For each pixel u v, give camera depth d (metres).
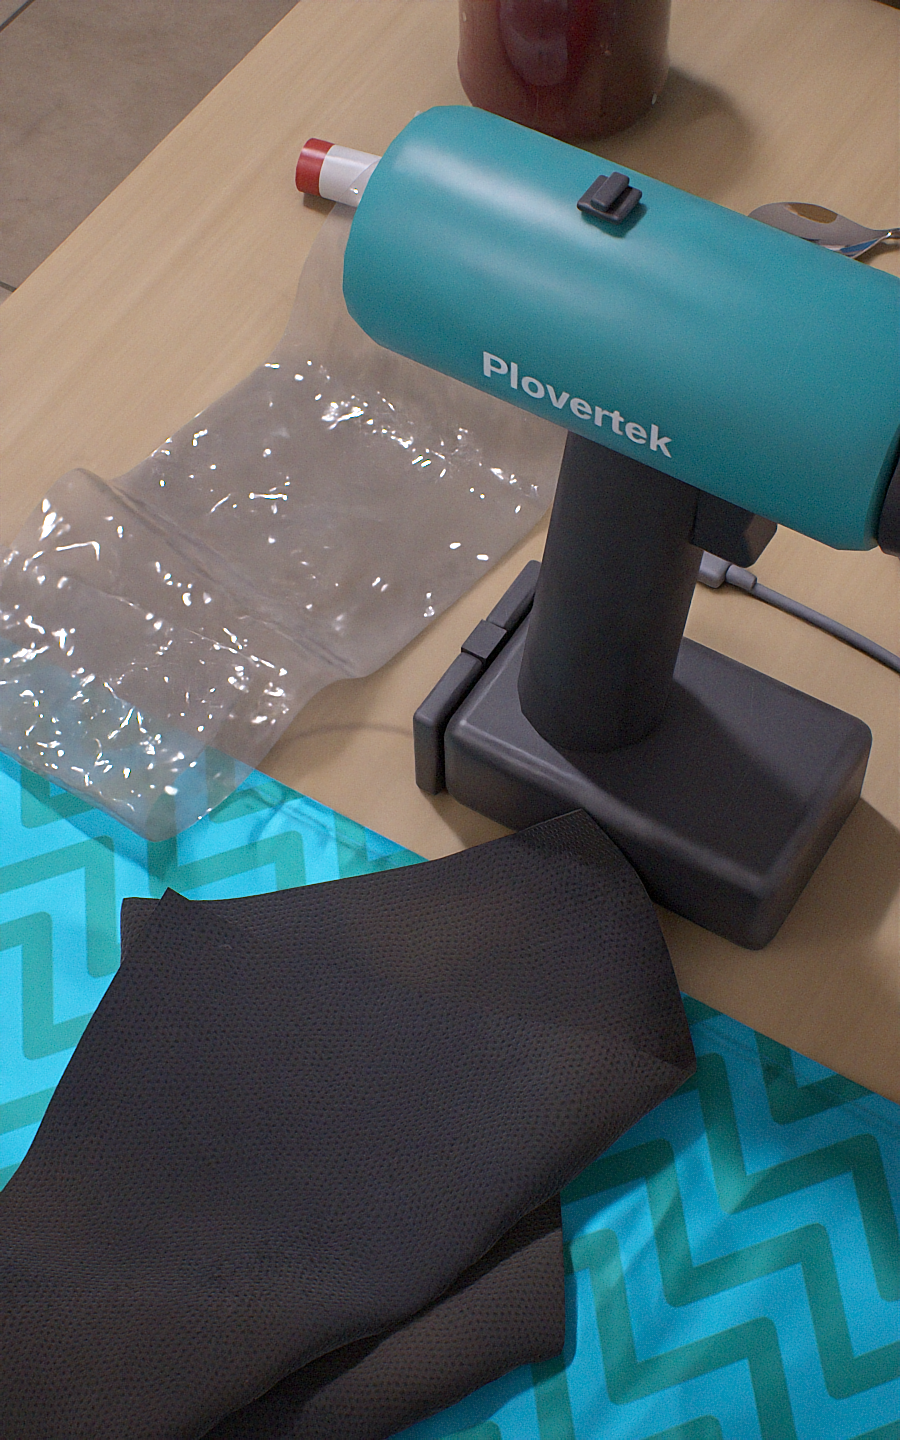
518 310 0.486
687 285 0.474
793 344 0.466
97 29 2.187
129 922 0.605
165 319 0.742
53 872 0.628
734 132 0.786
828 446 0.465
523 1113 0.567
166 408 0.721
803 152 0.780
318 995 0.601
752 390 0.468
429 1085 0.581
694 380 0.473
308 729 0.654
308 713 0.657
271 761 0.648
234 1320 0.535
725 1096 0.588
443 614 0.675
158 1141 0.576
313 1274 0.551
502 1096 0.573
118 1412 0.518
